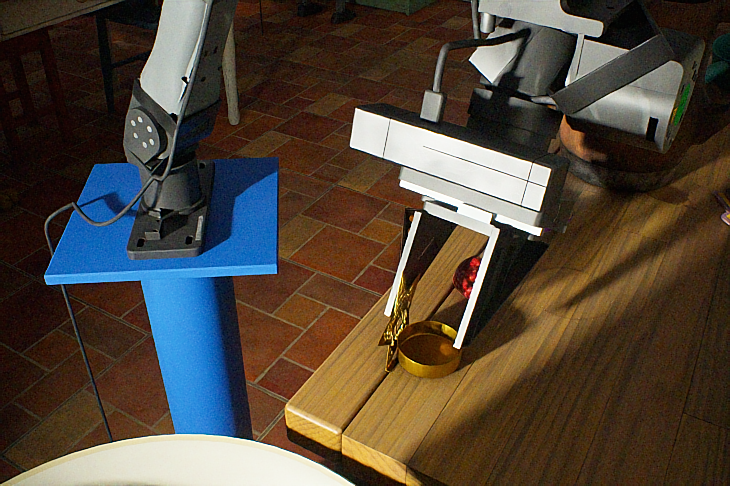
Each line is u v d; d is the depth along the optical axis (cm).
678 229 58.9
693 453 39.6
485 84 44.8
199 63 58.0
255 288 194.0
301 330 180.1
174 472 28.7
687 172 67.2
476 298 42.6
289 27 381.7
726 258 55.5
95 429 152.3
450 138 37.4
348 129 277.5
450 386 43.7
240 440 28.6
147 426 153.5
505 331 48.0
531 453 39.5
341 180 244.2
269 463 28.1
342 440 40.8
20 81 265.4
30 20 185.1
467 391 43.4
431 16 402.4
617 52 38.1
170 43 59.5
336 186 240.5
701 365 45.5
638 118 39.0
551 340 47.3
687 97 41.3
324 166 252.1
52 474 27.3
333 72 327.5
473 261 49.3
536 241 47.7
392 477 40.1
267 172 83.1
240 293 192.1
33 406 157.3
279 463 28.0
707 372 45.0
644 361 45.7
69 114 286.2
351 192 237.4
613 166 62.1
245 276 198.4
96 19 265.7
